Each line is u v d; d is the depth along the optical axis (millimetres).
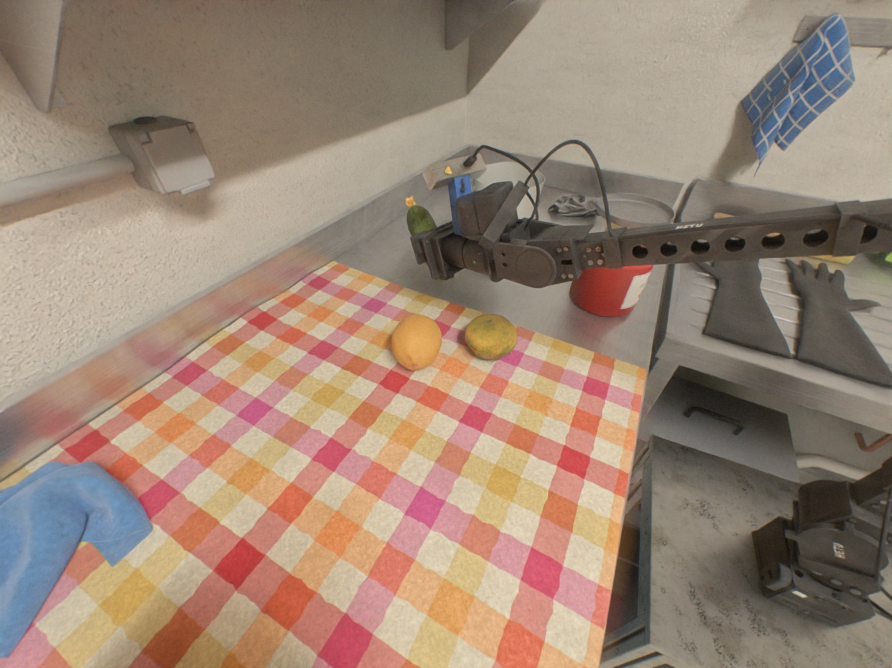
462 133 1182
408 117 909
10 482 418
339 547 376
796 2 732
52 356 449
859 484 427
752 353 612
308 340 602
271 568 360
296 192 687
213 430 474
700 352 616
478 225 476
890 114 760
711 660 470
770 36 773
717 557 559
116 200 453
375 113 802
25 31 303
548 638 327
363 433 476
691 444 972
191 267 561
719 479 652
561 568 368
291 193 678
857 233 289
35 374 440
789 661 471
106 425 476
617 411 513
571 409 513
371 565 366
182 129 441
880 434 1145
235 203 589
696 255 364
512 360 581
